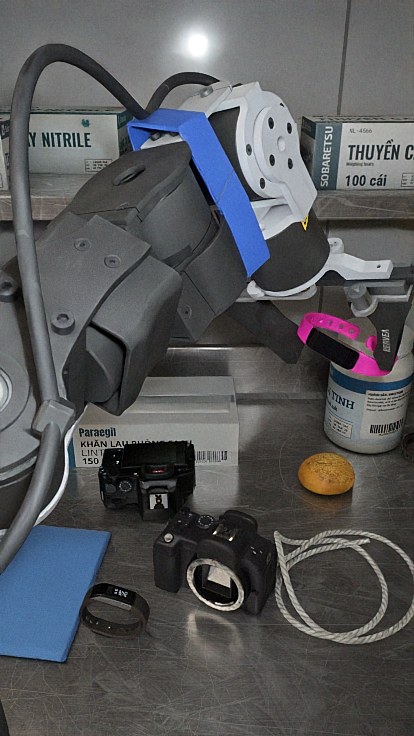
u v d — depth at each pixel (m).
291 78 0.888
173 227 0.286
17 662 0.591
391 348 0.430
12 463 0.200
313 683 0.572
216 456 0.869
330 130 0.607
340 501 0.805
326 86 0.894
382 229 0.990
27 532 0.181
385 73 0.888
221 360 1.006
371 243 1.000
